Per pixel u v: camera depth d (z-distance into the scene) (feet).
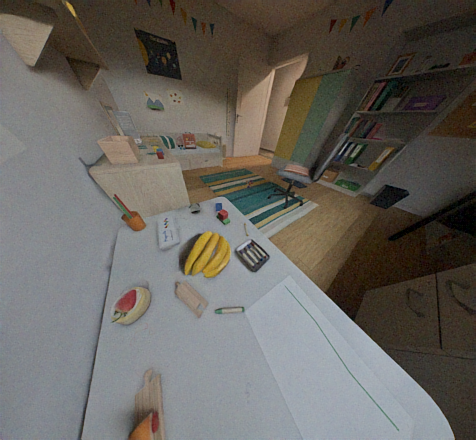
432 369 1.163
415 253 3.605
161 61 6.081
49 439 0.533
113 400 0.655
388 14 4.511
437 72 3.780
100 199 1.602
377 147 5.712
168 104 7.182
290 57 7.463
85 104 2.307
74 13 1.616
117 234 1.681
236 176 7.629
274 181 7.459
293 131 7.232
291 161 7.971
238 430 0.614
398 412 0.683
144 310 0.940
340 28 5.530
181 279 1.168
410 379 0.781
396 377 0.783
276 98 12.672
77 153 1.496
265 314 0.995
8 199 0.703
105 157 1.908
